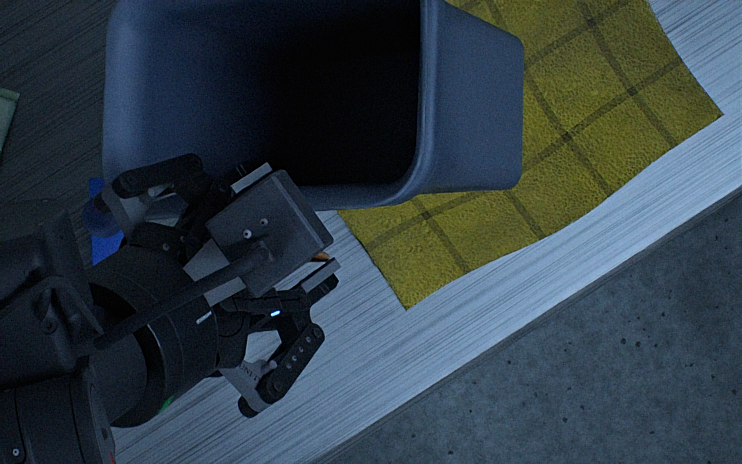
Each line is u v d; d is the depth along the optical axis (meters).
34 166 1.341
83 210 1.277
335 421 1.326
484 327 1.331
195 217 1.059
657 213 1.338
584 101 1.344
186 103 1.187
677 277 2.185
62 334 0.905
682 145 1.342
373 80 1.222
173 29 1.177
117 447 1.325
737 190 1.341
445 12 1.081
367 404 1.327
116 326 0.945
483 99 1.121
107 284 0.971
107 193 1.038
